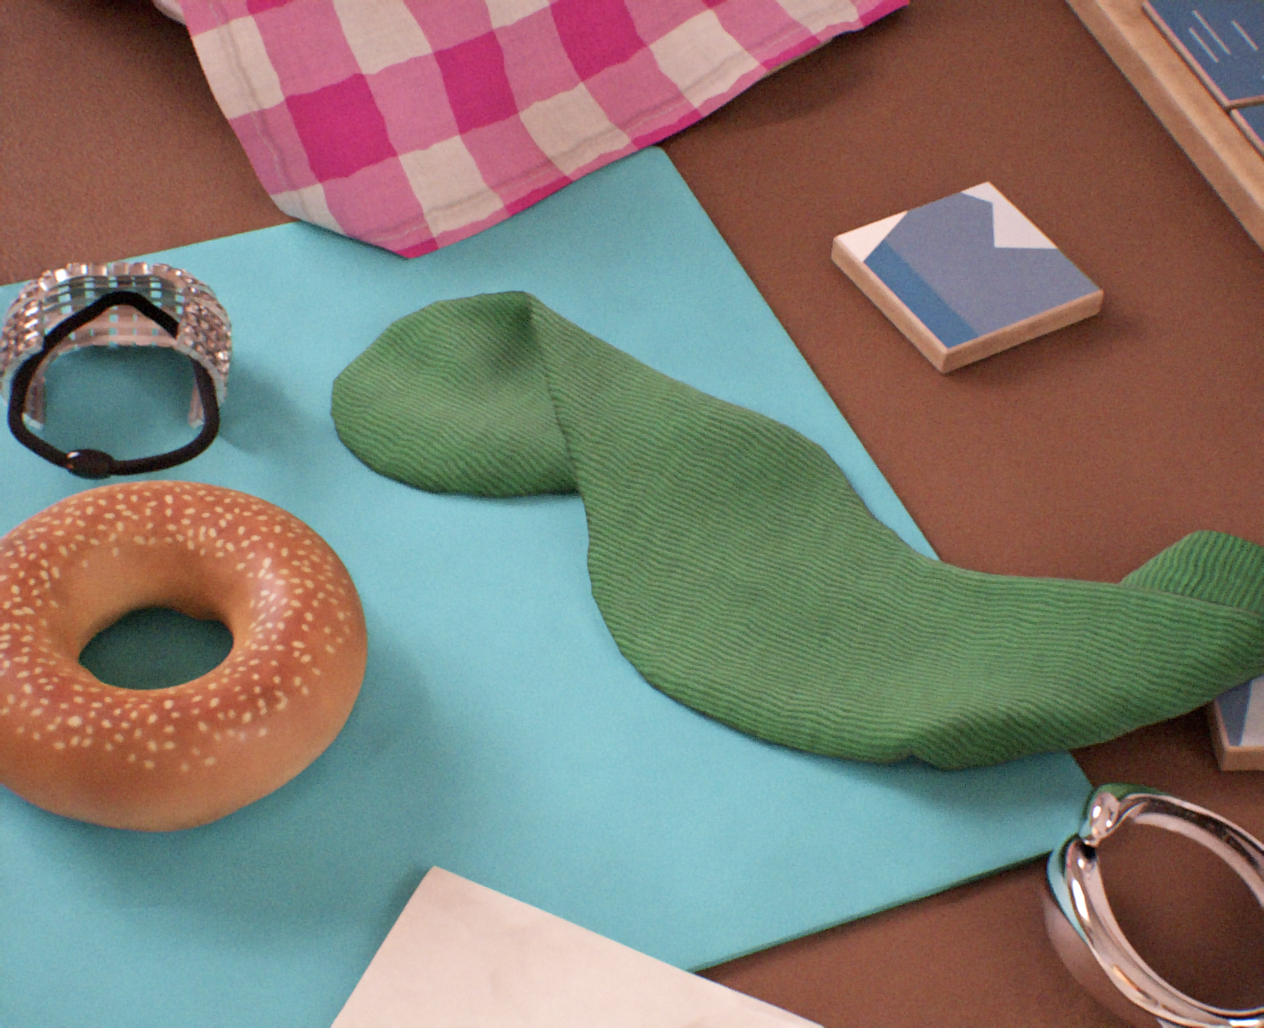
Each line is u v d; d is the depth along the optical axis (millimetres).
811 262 830
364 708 695
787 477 752
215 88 803
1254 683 710
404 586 725
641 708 701
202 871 657
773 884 665
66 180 835
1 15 890
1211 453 783
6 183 832
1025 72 903
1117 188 864
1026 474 772
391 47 821
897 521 753
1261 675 704
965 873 671
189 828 659
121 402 766
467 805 675
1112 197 861
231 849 662
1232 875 678
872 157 867
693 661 707
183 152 847
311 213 816
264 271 808
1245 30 903
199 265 808
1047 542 754
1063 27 922
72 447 753
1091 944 636
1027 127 883
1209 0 914
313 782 677
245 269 808
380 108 815
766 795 684
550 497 751
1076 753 702
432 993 634
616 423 758
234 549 686
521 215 833
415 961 640
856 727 689
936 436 781
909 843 676
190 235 821
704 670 704
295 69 804
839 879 667
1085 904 641
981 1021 644
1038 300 810
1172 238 849
